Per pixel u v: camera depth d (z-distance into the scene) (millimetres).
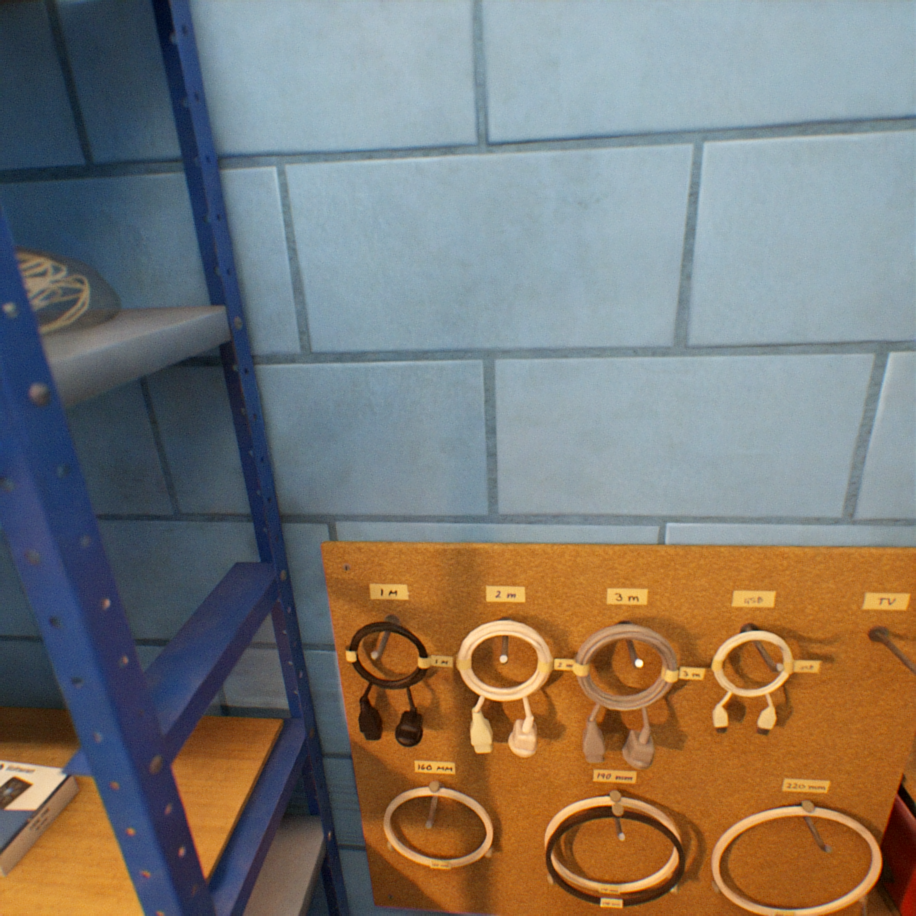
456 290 597
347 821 900
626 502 665
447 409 644
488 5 507
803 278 562
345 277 602
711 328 586
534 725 742
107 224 607
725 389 608
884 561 644
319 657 787
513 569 692
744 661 709
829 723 730
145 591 775
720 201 545
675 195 548
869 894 1039
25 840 626
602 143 539
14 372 330
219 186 555
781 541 663
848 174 527
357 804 884
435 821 860
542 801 825
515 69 522
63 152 584
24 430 337
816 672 705
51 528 357
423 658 713
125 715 419
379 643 750
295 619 730
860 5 483
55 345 413
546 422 639
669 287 577
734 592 675
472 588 707
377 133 551
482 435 652
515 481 668
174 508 725
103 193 596
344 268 599
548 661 698
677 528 669
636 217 557
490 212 567
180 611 782
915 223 536
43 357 350
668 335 594
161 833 459
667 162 538
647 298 583
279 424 669
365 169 564
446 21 514
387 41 524
